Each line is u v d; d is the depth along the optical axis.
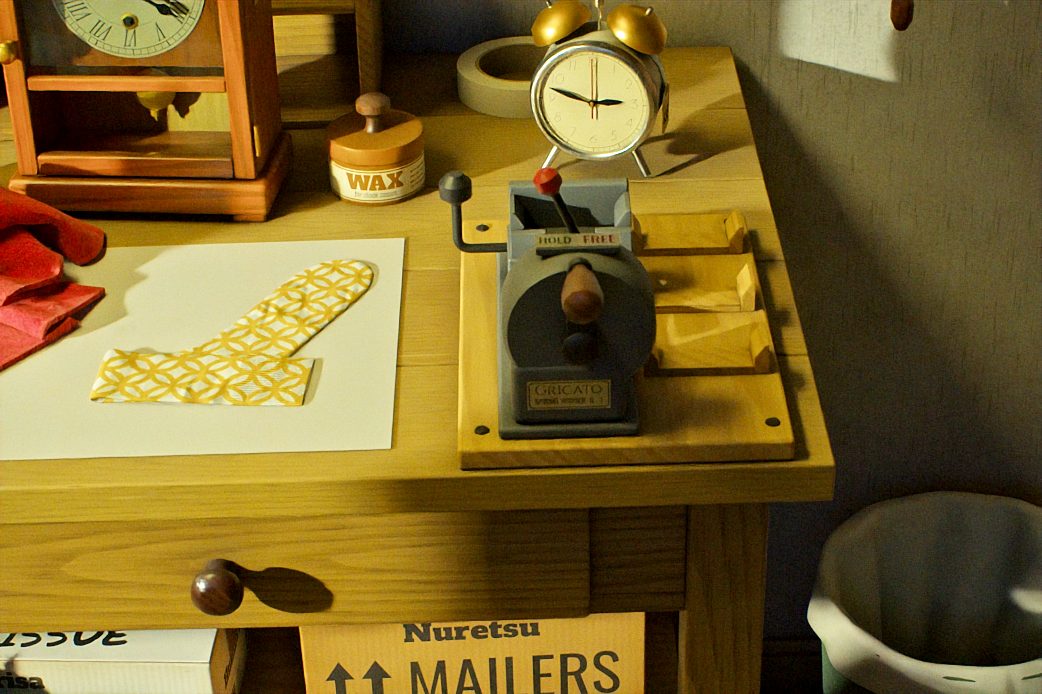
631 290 1.243
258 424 1.339
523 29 1.831
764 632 2.209
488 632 1.819
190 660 1.838
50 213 1.487
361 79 1.682
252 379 1.376
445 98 1.750
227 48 1.492
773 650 2.214
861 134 1.897
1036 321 2.012
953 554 2.044
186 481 1.289
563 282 1.238
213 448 1.316
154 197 1.557
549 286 1.239
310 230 1.558
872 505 2.012
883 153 1.909
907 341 2.020
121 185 1.555
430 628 1.812
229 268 1.509
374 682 1.841
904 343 2.021
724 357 1.358
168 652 1.847
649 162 1.646
